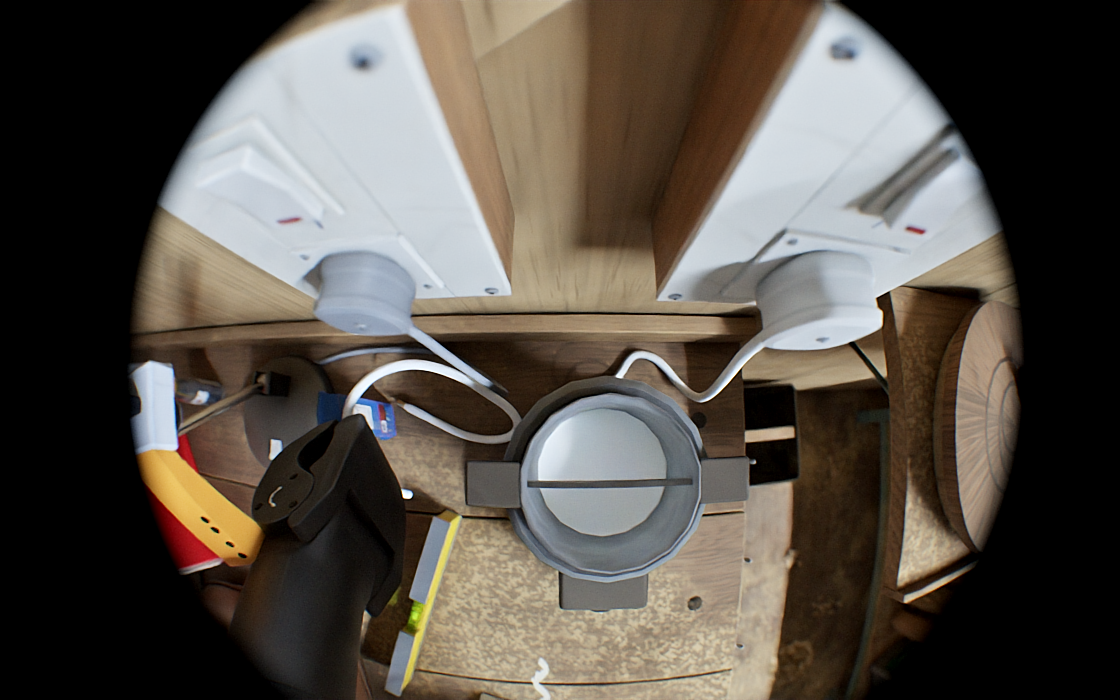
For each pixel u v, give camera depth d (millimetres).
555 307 348
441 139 77
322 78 52
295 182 79
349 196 94
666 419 252
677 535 236
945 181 62
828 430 1144
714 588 349
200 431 370
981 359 201
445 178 92
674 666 332
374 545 187
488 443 370
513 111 119
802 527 1087
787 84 56
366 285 124
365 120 66
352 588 146
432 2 55
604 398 251
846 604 1028
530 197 176
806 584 1050
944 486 209
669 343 394
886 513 938
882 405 1159
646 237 216
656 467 316
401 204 102
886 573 223
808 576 1055
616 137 134
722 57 82
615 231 210
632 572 241
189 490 102
